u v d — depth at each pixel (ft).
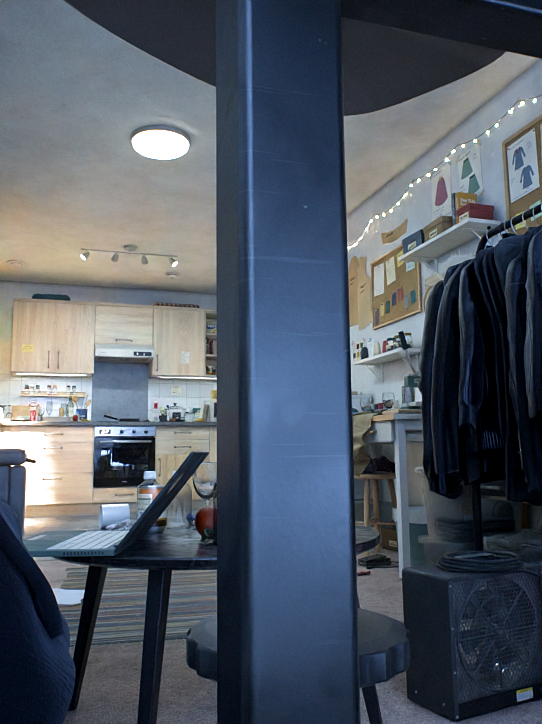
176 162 14.103
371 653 0.838
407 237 13.186
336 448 0.458
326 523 0.449
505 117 11.340
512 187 11.047
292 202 0.472
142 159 13.939
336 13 0.504
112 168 14.357
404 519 10.079
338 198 0.484
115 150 13.513
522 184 10.808
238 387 0.452
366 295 16.158
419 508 11.206
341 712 0.435
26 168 14.302
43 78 10.909
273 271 0.461
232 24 0.498
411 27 0.607
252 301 0.454
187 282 23.918
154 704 3.797
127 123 12.422
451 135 12.888
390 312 14.923
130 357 22.959
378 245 15.676
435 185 13.372
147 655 3.855
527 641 5.273
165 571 3.994
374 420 10.772
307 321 0.464
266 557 0.433
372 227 16.002
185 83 11.110
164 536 4.757
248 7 0.482
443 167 13.115
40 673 1.073
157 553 3.936
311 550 0.443
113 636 7.049
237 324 0.459
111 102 11.677
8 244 19.391
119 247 19.803
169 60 1.304
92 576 5.108
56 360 22.521
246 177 0.465
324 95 0.491
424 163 13.811
